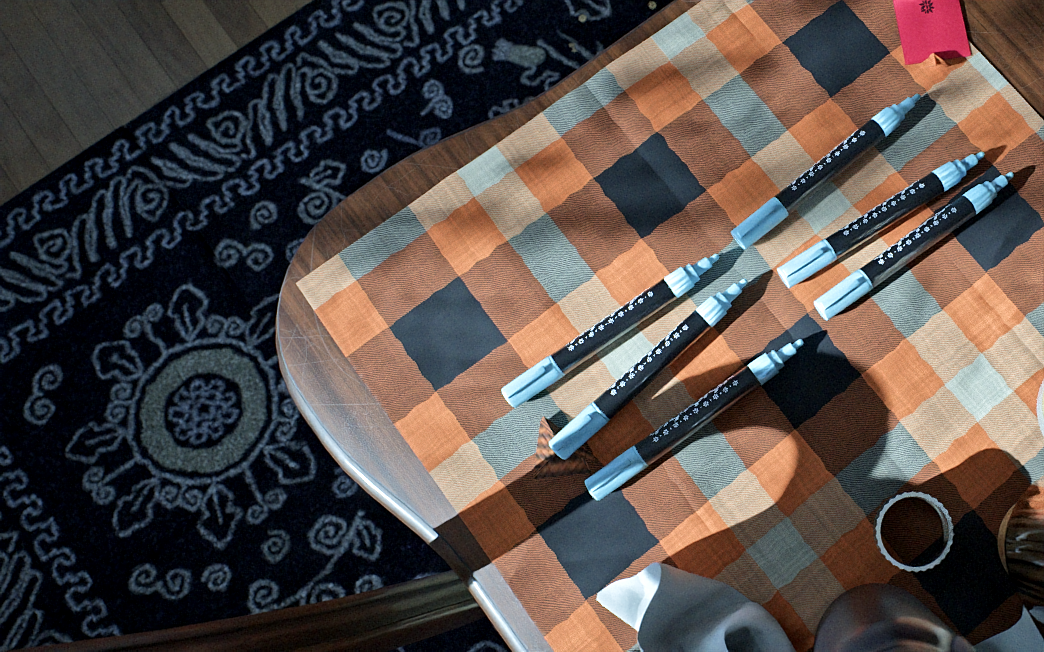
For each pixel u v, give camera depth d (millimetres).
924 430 560
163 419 1326
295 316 576
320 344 572
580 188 595
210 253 1382
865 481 554
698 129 604
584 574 541
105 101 1441
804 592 540
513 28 1470
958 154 603
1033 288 583
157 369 1342
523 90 1446
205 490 1304
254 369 1343
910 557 545
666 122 605
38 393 1333
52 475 1307
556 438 545
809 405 564
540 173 597
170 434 1321
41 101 1440
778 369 560
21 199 1398
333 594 1274
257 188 1406
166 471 1309
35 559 1281
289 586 1275
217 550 1285
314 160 1417
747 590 539
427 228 588
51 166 1416
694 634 504
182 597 1271
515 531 547
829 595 540
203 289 1369
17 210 1394
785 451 558
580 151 600
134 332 1354
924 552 545
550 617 536
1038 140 606
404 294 578
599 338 557
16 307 1360
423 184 596
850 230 574
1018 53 621
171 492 1303
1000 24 626
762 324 576
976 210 581
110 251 1381
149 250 1382
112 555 1283
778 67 615
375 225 590
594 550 545
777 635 498
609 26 1472
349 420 561
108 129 1430
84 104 1439
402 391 565
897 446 559
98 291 1367
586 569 542
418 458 557
